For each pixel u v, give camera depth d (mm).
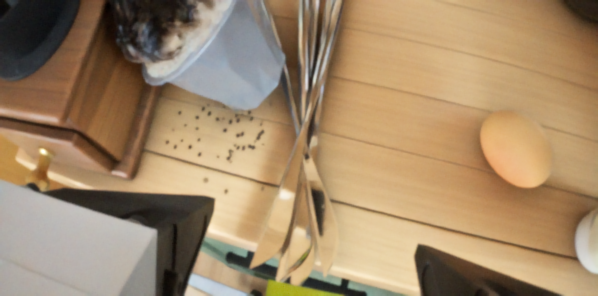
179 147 330
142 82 335
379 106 315
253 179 314
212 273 1205
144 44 231
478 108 302
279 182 307
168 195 122
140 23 224
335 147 310
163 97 349
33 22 226
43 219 68
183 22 235
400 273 273
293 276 283
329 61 320
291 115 312
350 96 321
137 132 327
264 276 1025
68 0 259
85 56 248
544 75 302
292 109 312
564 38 310
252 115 329
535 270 257
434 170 292
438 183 289
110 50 285
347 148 308
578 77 296
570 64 301
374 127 310
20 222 65
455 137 298
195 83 268
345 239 287
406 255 276
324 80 321
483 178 284
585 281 247
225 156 321
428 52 324
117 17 241
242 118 329
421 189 290
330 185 301
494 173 286
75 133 269
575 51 304
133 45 246
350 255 283
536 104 295
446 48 323
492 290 96
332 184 301
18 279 52
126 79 311
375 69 326
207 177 317
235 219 303
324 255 271
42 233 64
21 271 54
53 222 68
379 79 322
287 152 314
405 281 271
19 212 67
